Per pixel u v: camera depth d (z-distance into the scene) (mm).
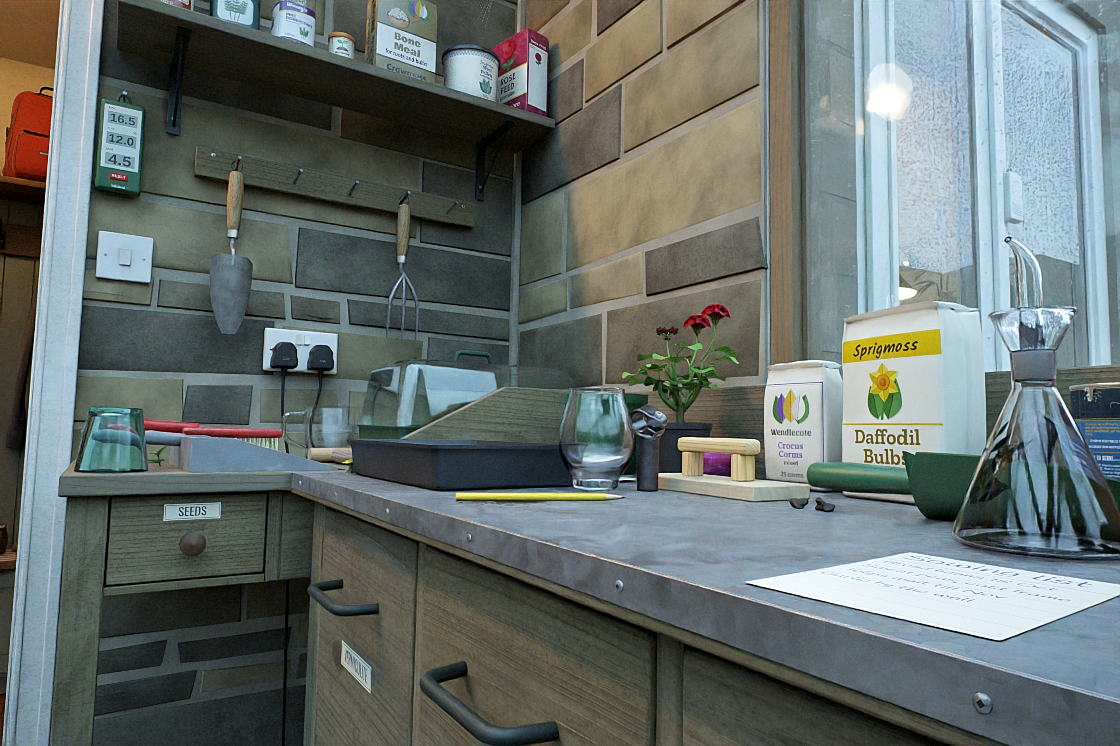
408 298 1602
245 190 1423
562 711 458
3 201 2786
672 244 1265
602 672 424
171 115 1348
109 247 1279
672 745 374
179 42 1270
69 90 1257
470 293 1683
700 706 355
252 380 1418
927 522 559
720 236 1163
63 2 1261
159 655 1303
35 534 1195
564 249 1583
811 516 585
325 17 1540
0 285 2766
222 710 1352
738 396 1065
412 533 612
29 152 2655
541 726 458
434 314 1630
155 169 1338
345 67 1358
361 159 1557
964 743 218
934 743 260
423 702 648
